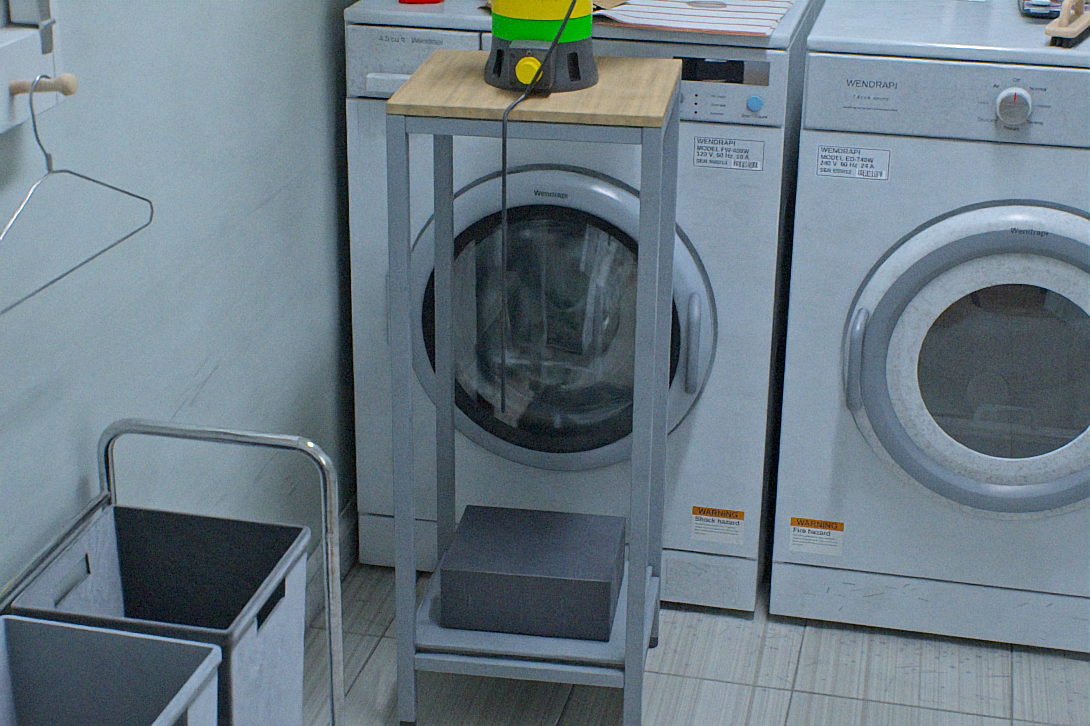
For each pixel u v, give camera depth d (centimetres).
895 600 300.6
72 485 217.4
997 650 300.4
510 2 243.7
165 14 230.1
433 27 306.1
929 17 284.3
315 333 297.0
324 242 297.0
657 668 293.9
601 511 306.6
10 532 203.6
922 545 295.8
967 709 283.9
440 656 270.9
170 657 190.0
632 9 285.8
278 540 214.6
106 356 223.0
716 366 292.6
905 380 282.3
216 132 249.5
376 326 303.5
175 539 217.5
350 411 318.8
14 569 205.4
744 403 293.8
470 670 270.2
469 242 290.6
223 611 219.2
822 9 289.5
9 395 200.5
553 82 244.1
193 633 191.7
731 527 302.1
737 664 295.4
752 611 311.3
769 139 277.5
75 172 191.9
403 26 307.0
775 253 283.8
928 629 301.1
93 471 222.5
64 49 205.2
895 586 299.7
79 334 215.4
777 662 296.1
